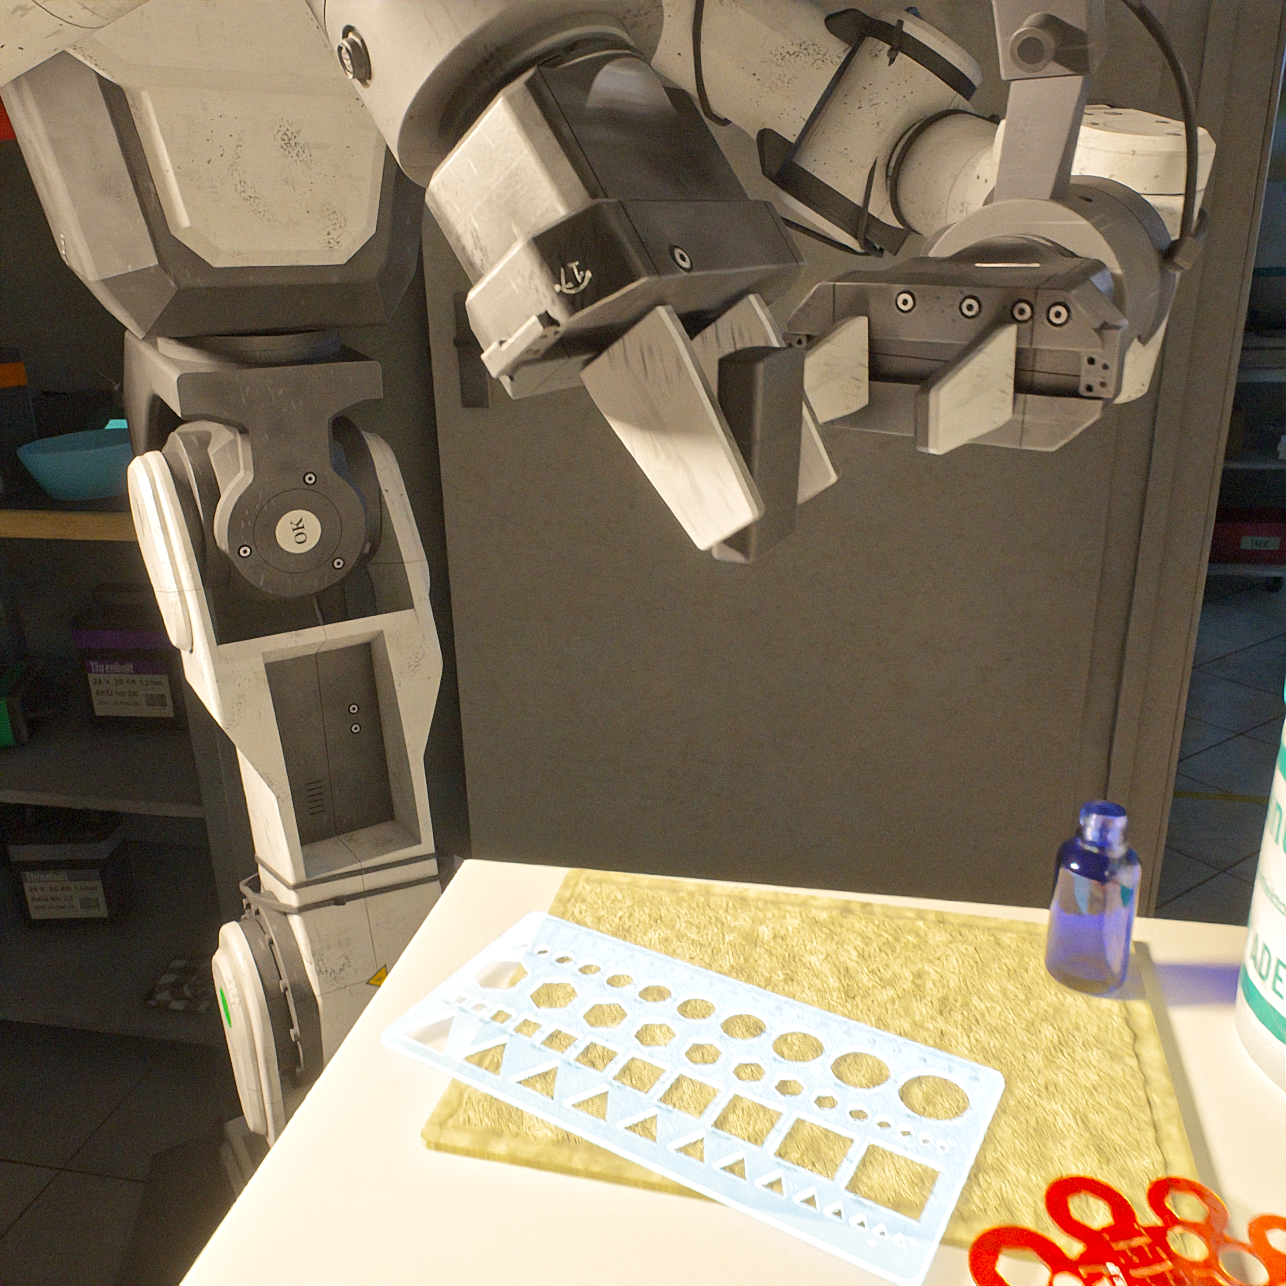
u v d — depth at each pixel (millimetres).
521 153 275
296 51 598
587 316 266
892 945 488
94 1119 1524
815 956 481
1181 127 494
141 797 1380
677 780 1609
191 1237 1131
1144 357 524
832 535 1438
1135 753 1488
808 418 326
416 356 1607
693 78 734
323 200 643
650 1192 367
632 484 1478
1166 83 1231
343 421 795
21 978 1605
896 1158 373
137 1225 1147
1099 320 355
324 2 300
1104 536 1360
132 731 1578
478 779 1688
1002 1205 354
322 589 763
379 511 784
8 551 1858
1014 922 503
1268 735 2637
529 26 285
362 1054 434
